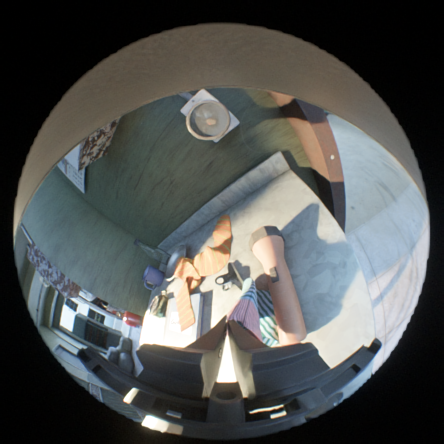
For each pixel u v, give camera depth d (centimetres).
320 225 15.7
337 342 5.6
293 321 9.4
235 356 5.0
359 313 5.6
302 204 20.3
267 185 32.0
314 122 12.5
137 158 29.0
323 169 20.7
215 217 43.9
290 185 25.2
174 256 48.5
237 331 6.5
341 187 20.9
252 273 20.7
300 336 8.0
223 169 32.5
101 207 44.3
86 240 36.5
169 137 25.3
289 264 16.7
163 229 54.0
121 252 50.8
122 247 52.3
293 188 24.1
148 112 18.7
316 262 13.6
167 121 21.7
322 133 13.5
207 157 30.0
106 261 42.4
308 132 15.9
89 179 31.4
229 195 36.9
